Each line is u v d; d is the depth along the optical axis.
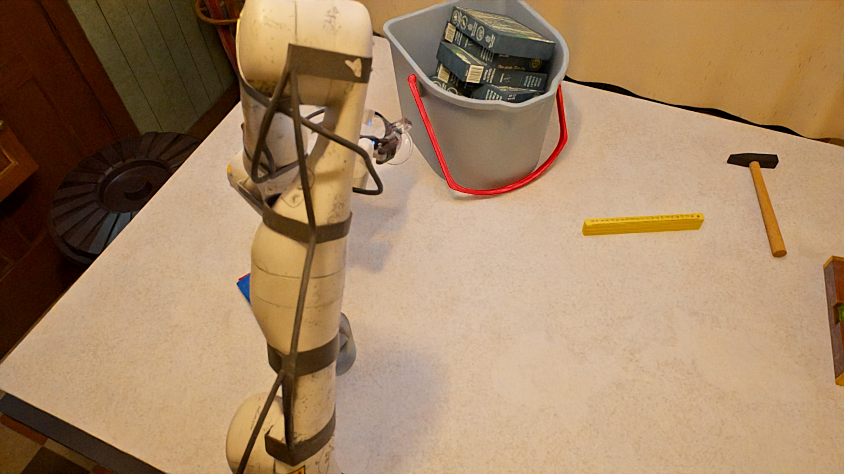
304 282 0.513
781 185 1.270
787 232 1.196
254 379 1.051
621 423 0.981
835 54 1.207
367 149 0.898
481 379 1.035
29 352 1.099
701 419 0.980
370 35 0.502
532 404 1.006
